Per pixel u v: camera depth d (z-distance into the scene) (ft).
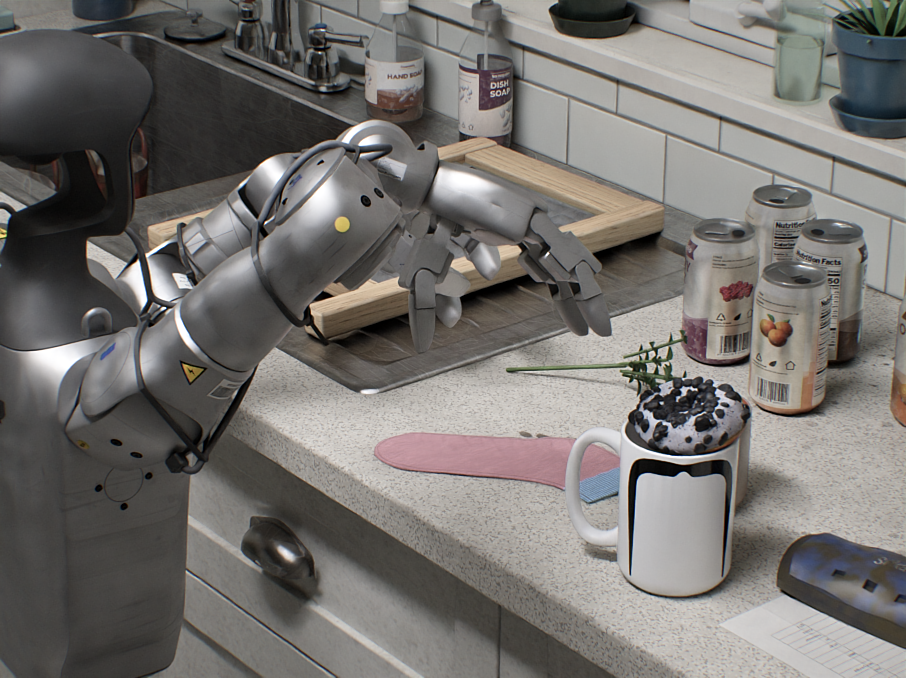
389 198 4.885
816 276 6.426
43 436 5.146
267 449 6.493
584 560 5.743
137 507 5.332
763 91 7.618
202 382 4.937
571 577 5.666
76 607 5.350
